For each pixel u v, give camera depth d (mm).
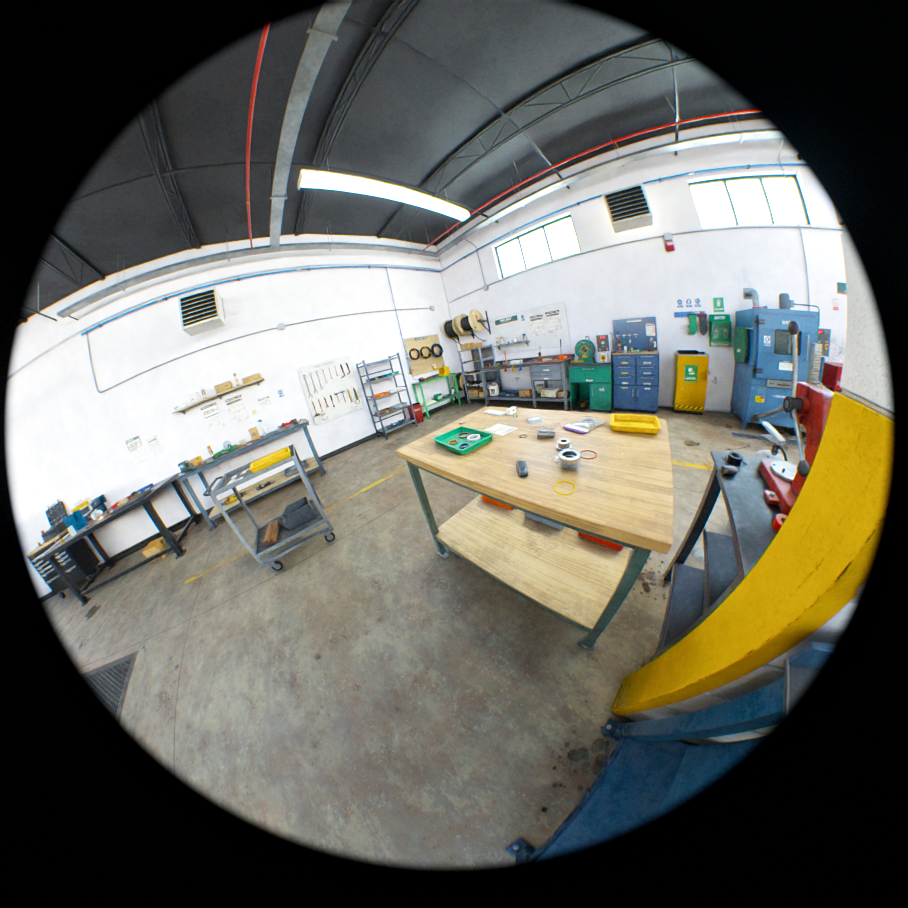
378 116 961
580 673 503
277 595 1089
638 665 423
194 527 1958
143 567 1003
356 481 2705
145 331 1344
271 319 2799
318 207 2206
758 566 121
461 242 4188
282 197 1373
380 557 1435
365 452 3704
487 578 1132
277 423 3130
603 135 1103
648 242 1857
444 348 5431
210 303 1738
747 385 1267
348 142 1224
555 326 3616
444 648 768
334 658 712
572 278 3001
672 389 2473
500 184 2503
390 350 4449
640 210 1430
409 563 1350
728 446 1313
